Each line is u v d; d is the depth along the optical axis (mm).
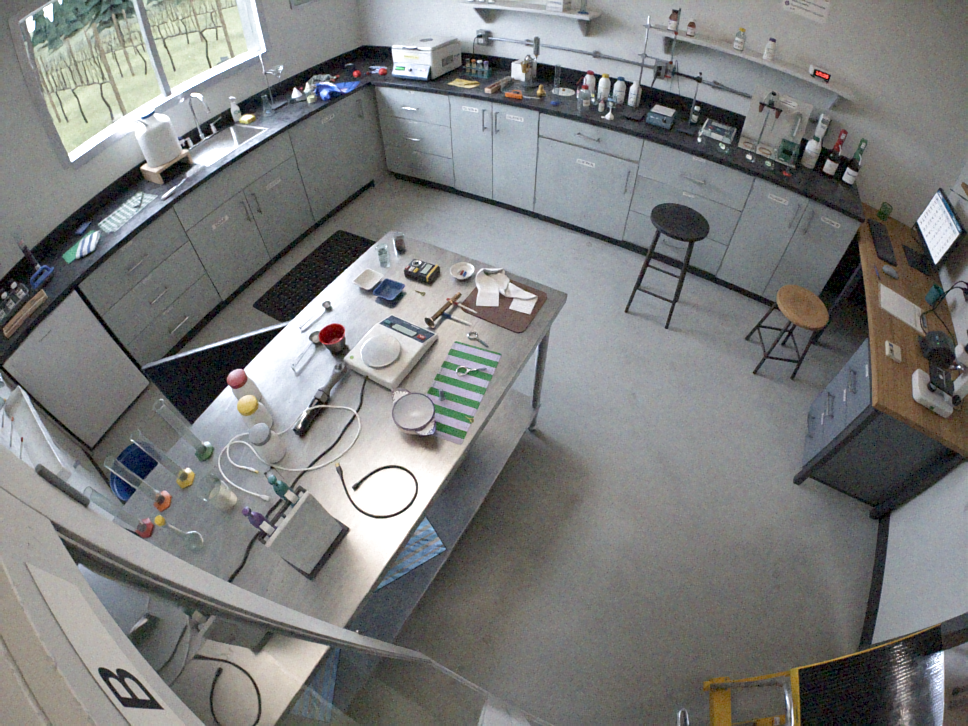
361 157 3260
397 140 3263
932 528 1317
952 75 1330
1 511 114
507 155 2901
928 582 1182
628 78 2613
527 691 1500
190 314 2481
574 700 1468
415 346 1340
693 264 2757
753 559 1759
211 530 1038
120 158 2091
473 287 1553
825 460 1744
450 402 1272
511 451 1903
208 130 2546
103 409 2101
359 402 1279
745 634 1561
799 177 2081
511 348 1387
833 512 1849
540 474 2069
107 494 1731
